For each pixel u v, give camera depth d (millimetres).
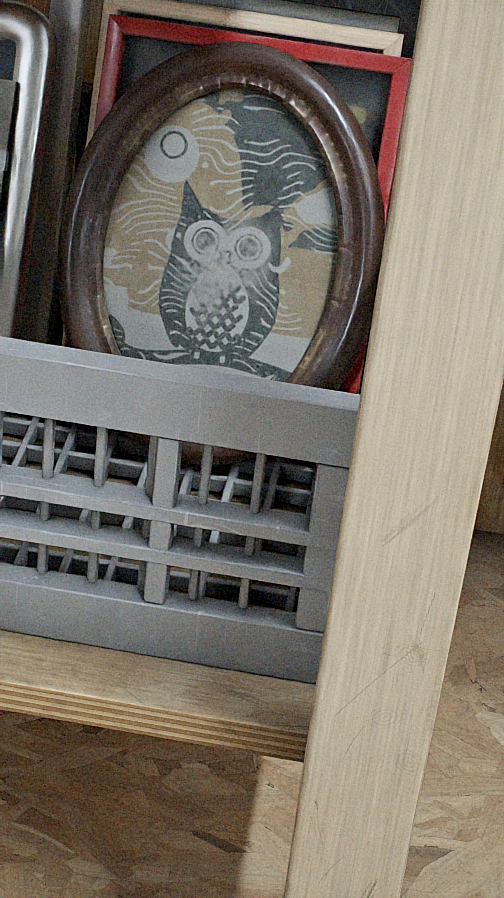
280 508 1006
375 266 979
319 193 988
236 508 855
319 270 991
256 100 987
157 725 870
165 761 1130
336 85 1001
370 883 832
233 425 821
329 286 992
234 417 818
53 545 869
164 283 999
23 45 1004
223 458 995
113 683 876
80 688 871
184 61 978
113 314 1002
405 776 798
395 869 826
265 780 1124
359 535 737
